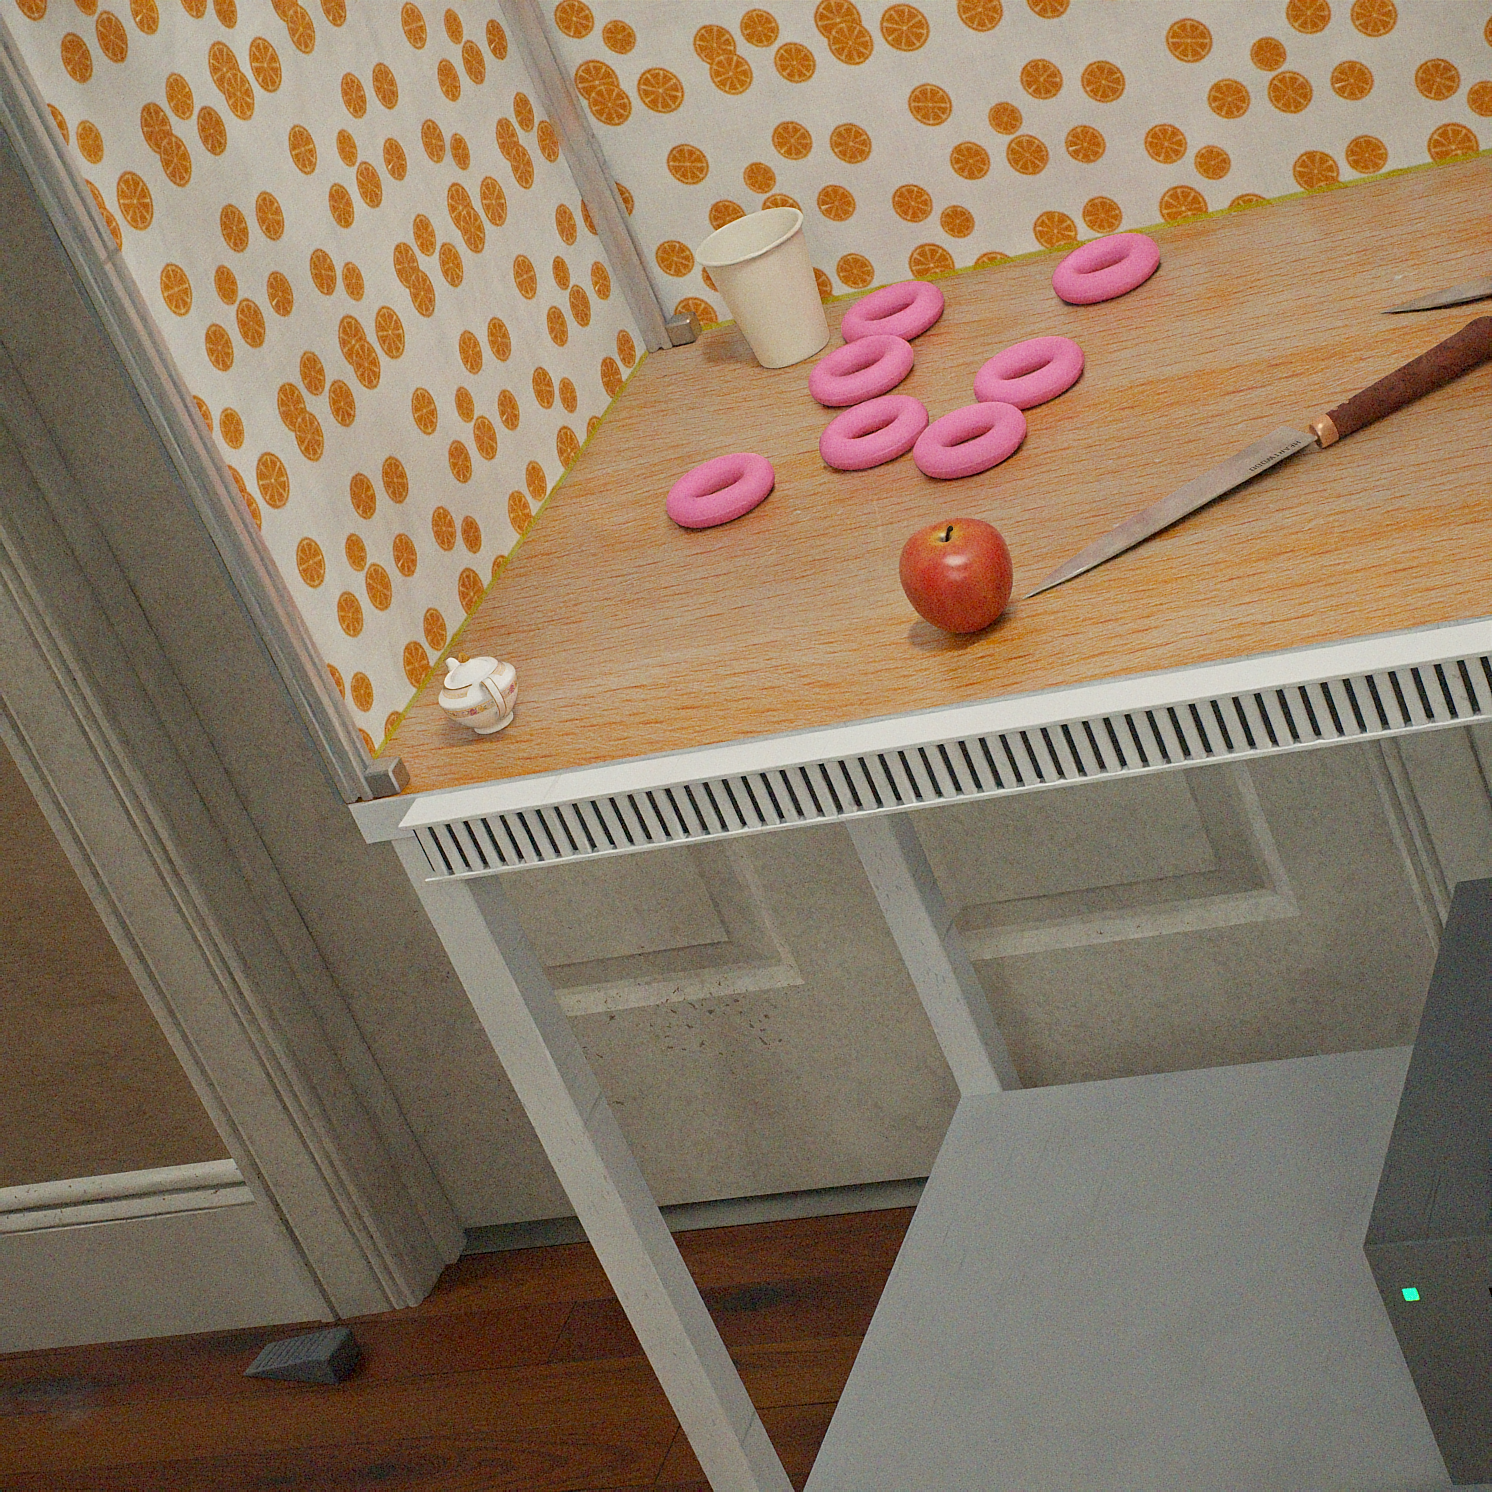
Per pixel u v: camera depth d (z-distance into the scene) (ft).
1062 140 8.409
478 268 8.306
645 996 10.862
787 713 7.125
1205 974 10.199
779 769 6.989
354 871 10.902
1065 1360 8.800
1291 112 8.205
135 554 10.473
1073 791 9.994
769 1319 10.685
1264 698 6.579
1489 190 7.964
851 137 8.564
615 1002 10.906
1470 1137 7.840
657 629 7.656
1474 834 9.301
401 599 7.807
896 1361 9.035
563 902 10.744
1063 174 8.455
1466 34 7.986
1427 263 7.770
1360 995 10.085
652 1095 11.055
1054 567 7.228
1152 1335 8.759
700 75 8.592
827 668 7.222
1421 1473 8.036
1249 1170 9.156
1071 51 8.281
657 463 8.393
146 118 7.237
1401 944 9.950
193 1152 11.378
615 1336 10.895
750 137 8.643
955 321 8.448
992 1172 9.547
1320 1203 8.944
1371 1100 9.213
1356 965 10.032
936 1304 9.167
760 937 10.627
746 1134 11.032
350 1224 11.303
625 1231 7.992
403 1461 10.765
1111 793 9.961
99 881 10.768
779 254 8.437
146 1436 11.366
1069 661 6.882
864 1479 8.706
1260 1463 8.249
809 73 8.505
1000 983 10.428
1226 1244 8.945
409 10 8.204
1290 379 7.545
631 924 10.715
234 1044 10.994
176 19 7.382
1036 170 8.470
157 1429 11.376
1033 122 8.405
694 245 8.851
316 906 11.024
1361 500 6.991
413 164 8.120
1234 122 8.259
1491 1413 7.815
